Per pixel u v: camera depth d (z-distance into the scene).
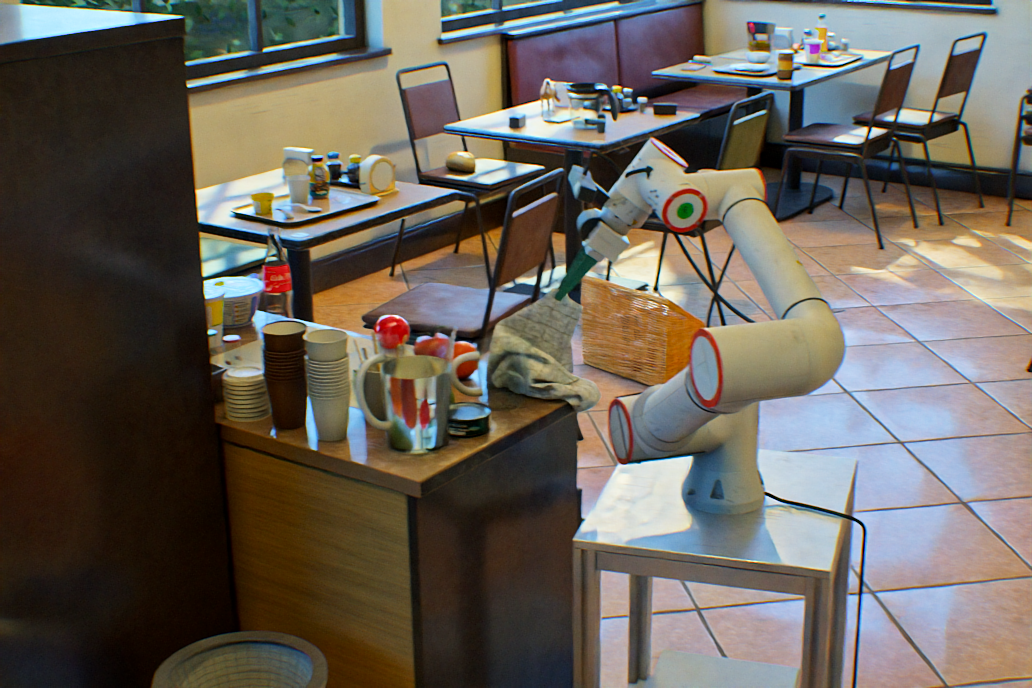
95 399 2.308
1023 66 7.464
